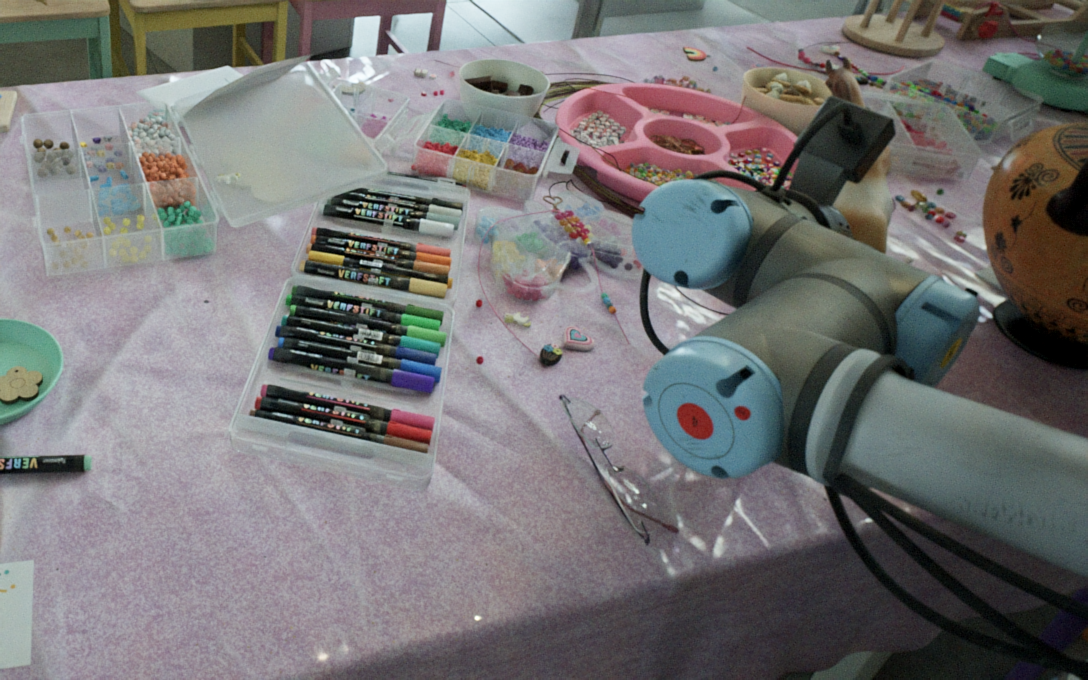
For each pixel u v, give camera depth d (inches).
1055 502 13.21
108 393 29.71
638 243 21.46
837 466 15.14
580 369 31.60
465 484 27.27
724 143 43.07
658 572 25.06
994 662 55.46
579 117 46.91
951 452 14.26
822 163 23.90
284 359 30.84
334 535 25.59
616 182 40.88
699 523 26.46
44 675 21.97
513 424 29.35
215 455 27.77
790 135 44.02
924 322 17.87
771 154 44.27
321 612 23.64
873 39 56.33
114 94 47.13
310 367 30.75
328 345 31.32
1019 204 30.80
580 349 32.30
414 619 23.59
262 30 110.60
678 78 51.71
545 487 27.30
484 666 24.50
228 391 30.01
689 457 17.08
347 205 38.65
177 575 24.35
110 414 28.96
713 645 27.65
